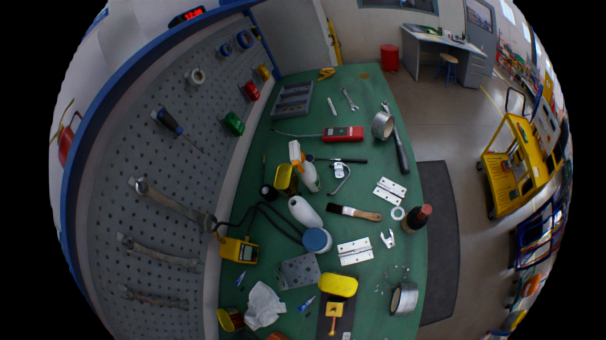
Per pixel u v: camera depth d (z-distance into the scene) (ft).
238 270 1.731
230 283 1.646
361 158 2.107
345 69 3.349
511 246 1.663
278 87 3.622
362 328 1.057
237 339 1.138
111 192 0.558
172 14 0.809
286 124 2.821
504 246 1.898
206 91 1.813
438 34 4.425
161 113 0.983
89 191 0.319
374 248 1.522
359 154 2.145
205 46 1.497
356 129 2.225
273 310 1.320
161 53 0.792
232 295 1.547
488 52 3.832
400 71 7.028
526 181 1.911
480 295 1.555
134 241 0.639
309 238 1.478
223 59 1.890
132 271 0.535
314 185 1.884
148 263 0.759
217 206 1.990
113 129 0.620
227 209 2.171
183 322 0.758
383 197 1.760
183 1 0.828
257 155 2.630
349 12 5.499
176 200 1.280
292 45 3.274
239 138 2.552
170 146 1.343
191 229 1.401
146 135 0.958
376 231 1.609
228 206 2.199
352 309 1.202
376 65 3.193
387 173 1.905
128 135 0.755
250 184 2.369
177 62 1.155
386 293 1.223
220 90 1.928
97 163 0.447
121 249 0.516
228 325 1.098
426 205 1.109
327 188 2.025
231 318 1.185
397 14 4.922
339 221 1.781
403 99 5.943
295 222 1.907
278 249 1.780
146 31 0.590
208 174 1.758
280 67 3.837
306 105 2.754
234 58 2.125
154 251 0.802
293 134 2.647
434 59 6.507
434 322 1.885
